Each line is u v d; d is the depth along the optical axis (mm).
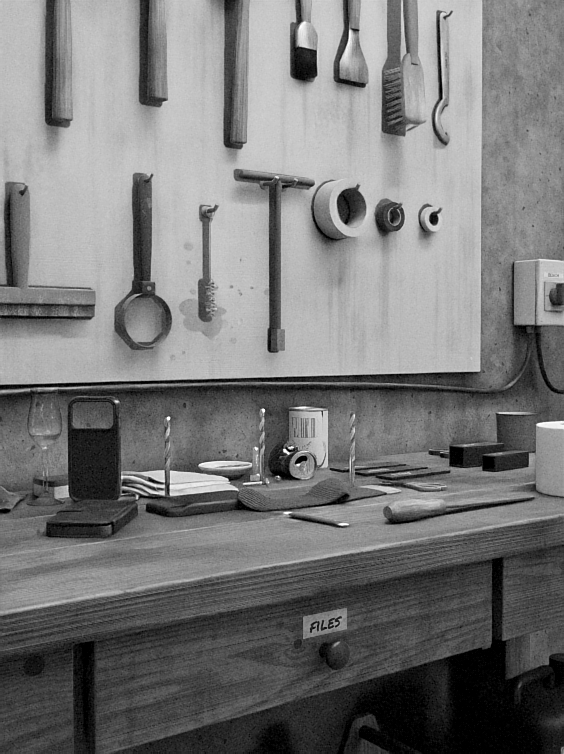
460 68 2103
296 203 1841
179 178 1684
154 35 1609
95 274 1593
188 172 1695
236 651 1051
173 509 1306
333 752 1960
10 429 1533
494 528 1239
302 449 1788
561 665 1886
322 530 1208
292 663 1098
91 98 1580
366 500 1442
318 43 1863
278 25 1805
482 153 2183
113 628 913
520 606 1340
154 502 1357
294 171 1836
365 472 1712
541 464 1502
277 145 1810
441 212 2079
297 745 1903
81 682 963
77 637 891
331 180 1891
